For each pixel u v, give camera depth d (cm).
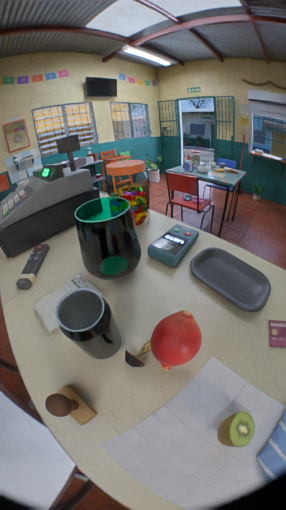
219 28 66.7
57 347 22.0
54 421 11.1
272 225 182.2
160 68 265.6
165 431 9.7
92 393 15.6
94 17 72.9
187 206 157.0
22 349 21.1
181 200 168.5
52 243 48.2
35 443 8.4
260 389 10.4
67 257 41.8
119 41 144.4
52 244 47.8
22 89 156.1
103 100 251.4
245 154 251.2
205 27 75.2
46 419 11.2
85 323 23.4
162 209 255.9
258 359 14.5
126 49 145.7
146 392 15.3
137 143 349.7
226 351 17.7
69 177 47.5
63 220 51.3
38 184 47.3
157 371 17.8
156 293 29.7
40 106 190.7
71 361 20.0
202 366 16.9
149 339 21.4
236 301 23.0
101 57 195.1
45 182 45.3
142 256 38.9
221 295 26.4
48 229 48.8
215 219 214.1
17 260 42.9
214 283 28.7
